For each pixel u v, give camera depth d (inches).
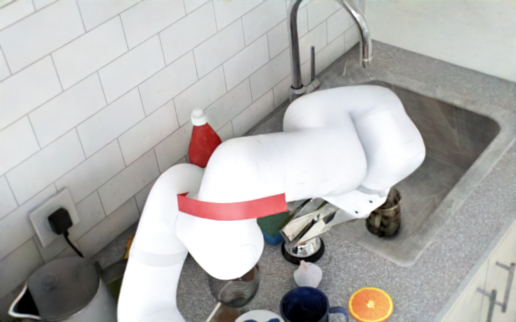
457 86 66.23
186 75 54.76
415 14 69.66
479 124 63.34
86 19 45.22
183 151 57.88
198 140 53.32
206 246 29.44
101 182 51.69
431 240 51.52
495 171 56.68
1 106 42.59
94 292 39.91
